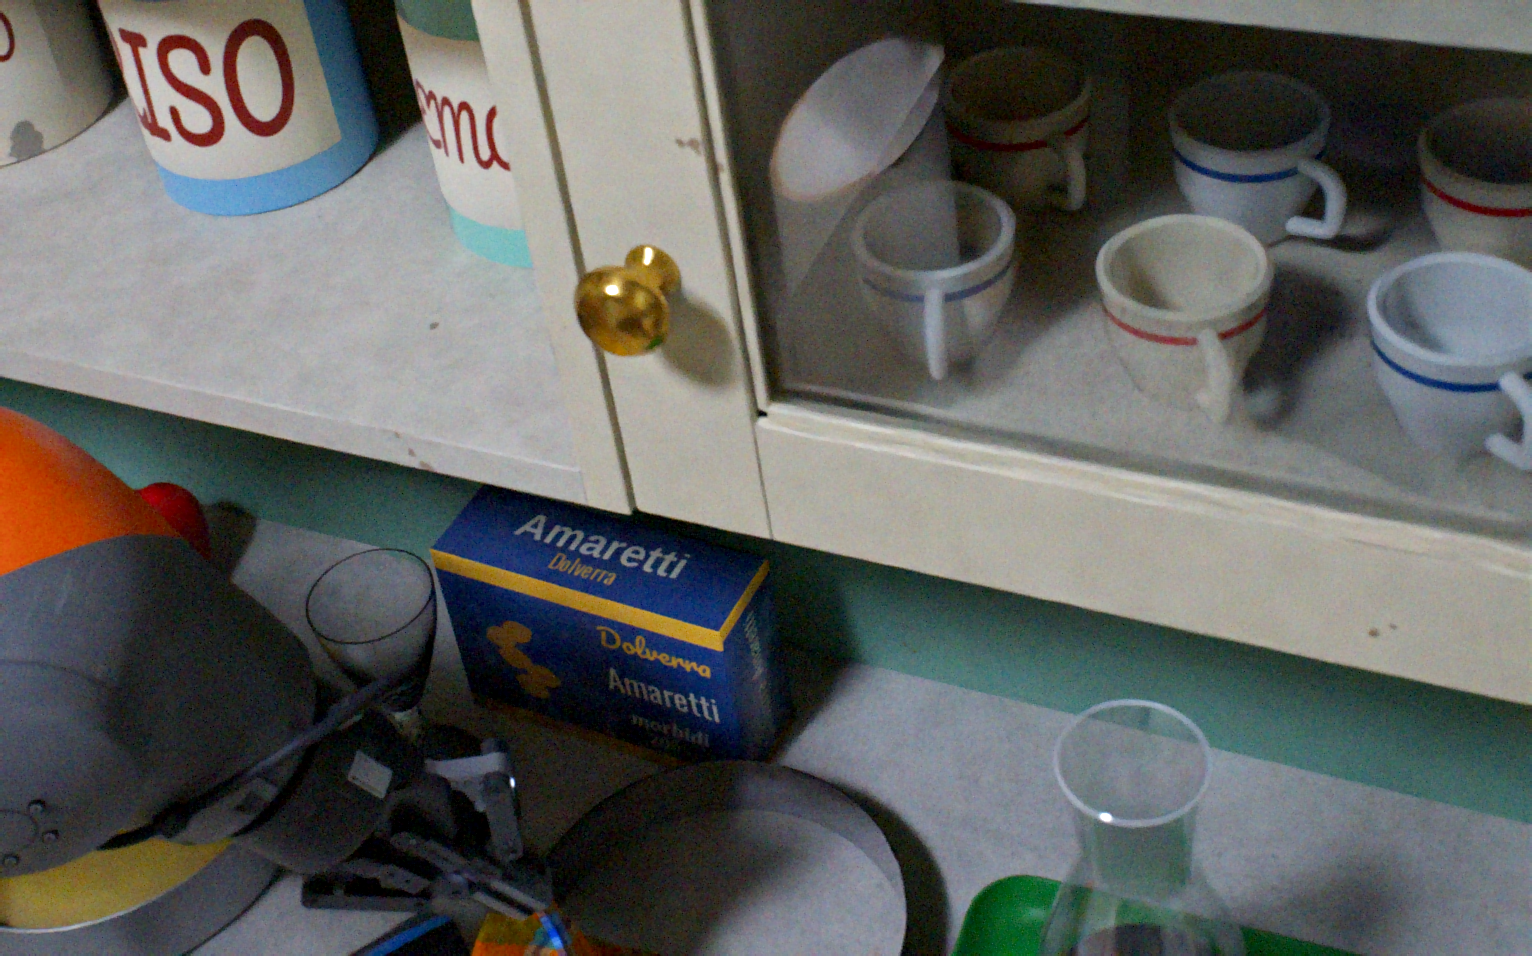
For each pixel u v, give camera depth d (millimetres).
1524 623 638
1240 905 1099
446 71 846
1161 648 1156
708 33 647
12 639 758
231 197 949
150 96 930
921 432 707
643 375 739
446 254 910
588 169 693
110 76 1061
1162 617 700
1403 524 644
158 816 831
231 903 1166
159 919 1134
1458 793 1125
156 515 847
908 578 1210
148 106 937
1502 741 1091
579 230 711
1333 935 1077
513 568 1189
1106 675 1187
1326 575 660
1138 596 699
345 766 887
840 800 1148
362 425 823
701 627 1133
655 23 646
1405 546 643
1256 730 1162
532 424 809
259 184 946
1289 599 672
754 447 736
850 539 743
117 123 1040
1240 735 1169
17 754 742
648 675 1179
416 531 1383
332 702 897
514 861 972
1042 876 1129
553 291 734
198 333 886
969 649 1222
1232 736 1172
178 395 863
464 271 897
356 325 876
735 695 1159
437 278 896
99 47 1049
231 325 888
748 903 1140
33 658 757
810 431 723
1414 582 647
